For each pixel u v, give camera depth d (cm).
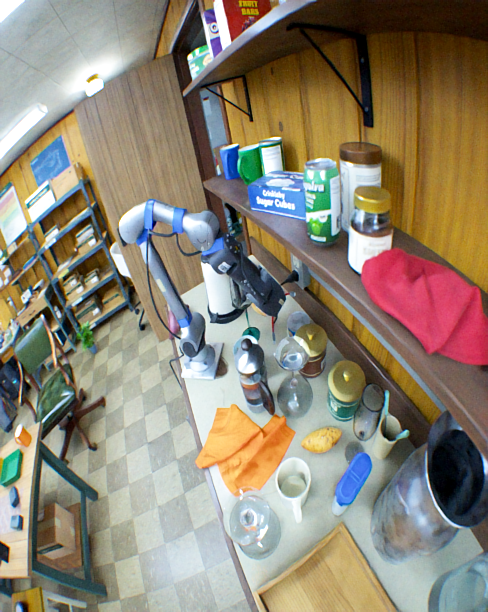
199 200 193.6
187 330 75.2
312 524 45.0
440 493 30.9
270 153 61.2
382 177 38.1
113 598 93.9
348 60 32.1
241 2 34.3
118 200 169.3
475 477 19.2
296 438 60.2
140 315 290.9
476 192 19.9
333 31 24.1
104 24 84.1
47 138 191.5
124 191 168.0
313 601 33.0
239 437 62.1
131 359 241.1
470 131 17.0
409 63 21.3
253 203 56.4
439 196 27.2
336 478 50.2
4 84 56.7
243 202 63.6
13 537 57.1
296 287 89.9
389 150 33.8
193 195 190.6
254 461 56.6
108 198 165.3
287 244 44.8
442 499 29.8
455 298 21.0
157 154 164.3
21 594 53.1
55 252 255.7
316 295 81.5
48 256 252.1
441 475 31.0
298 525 45.8
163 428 178.2
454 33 10.9
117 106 135.2
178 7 87.5
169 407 190.4
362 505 43.7
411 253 32.9
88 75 140.6
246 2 34.8
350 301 31.8
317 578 36.1
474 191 20.2
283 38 29.3
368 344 60.6
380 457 48.4
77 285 261.1
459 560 23.5
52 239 214.8
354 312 61.0
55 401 149.9
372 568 33.7
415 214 33.7
